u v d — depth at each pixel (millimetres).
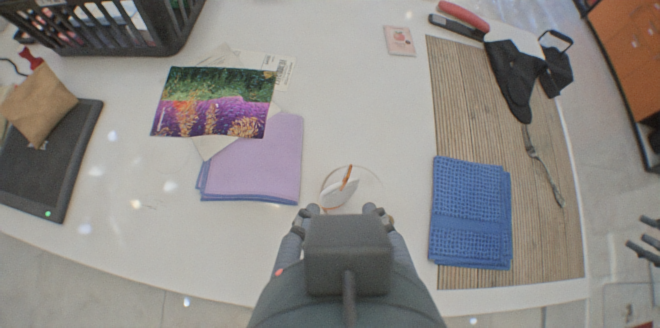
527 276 398
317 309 88
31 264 988
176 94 460
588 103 1832
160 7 367
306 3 577
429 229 418
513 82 549
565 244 426
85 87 448
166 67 481
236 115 436
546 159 492
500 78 549
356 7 588
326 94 490
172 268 355
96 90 448
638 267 1320
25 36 478
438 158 451
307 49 525
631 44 1764
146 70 475
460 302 377
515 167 476
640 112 1699
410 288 108
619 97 1956
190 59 492
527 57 596
